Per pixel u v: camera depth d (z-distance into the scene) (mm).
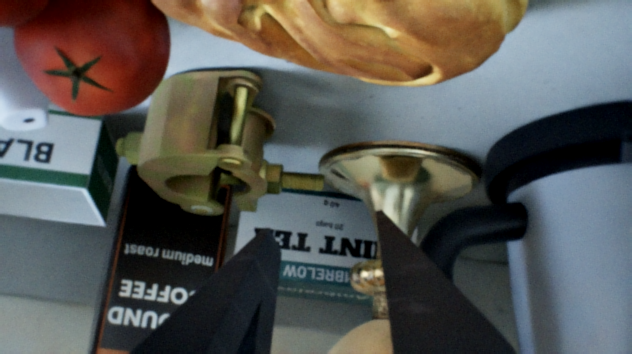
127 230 536
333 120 453
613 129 389
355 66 287
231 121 394
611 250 383
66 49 302
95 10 300
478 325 122
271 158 524
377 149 474
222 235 557
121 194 552
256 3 259
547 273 407
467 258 732
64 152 459
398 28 255
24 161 454
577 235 396
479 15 257
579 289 389
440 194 511
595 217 392
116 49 302
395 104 424
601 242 387
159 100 411
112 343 510
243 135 425
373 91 411
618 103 392
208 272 545
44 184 451
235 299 149
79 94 318
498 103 411
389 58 276
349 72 293
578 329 385
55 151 458
